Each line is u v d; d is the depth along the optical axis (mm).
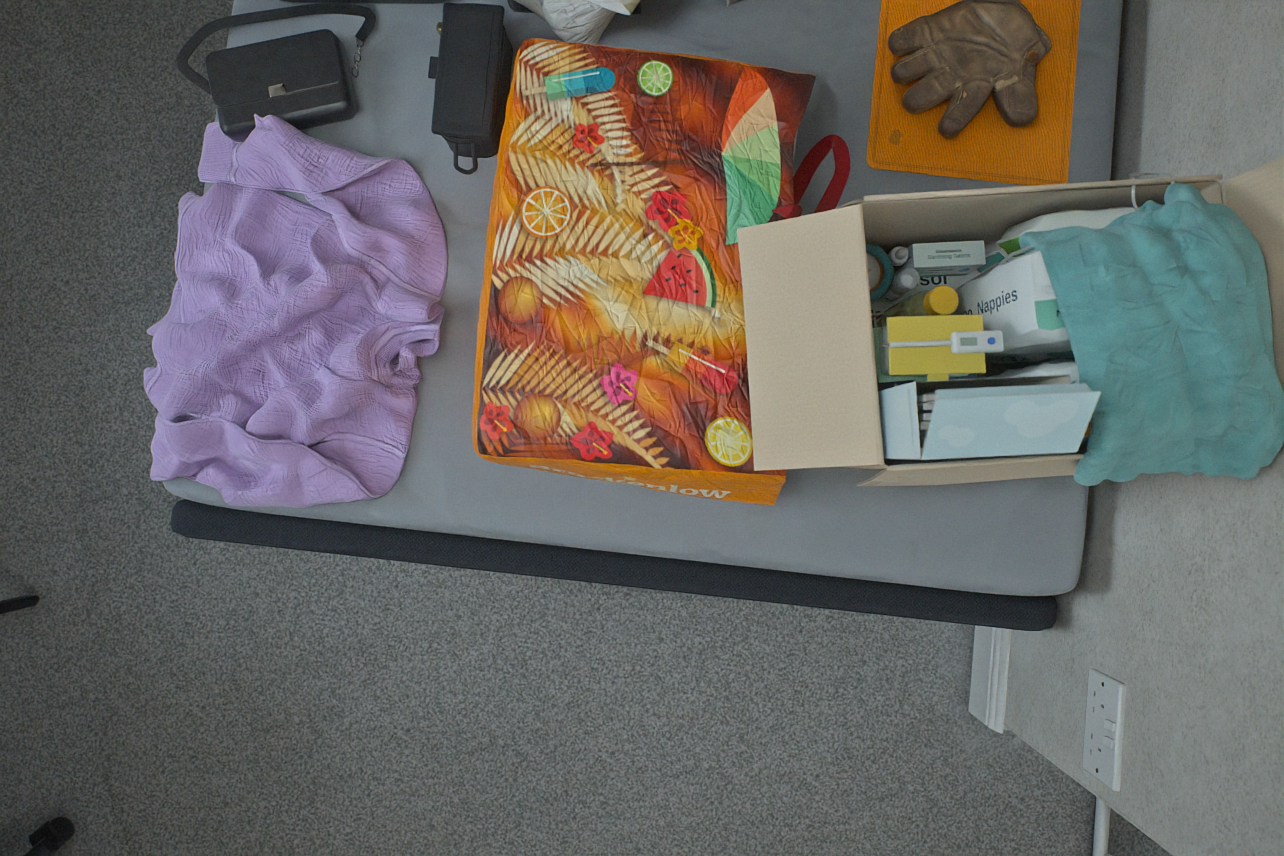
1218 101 1088
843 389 922
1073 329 848
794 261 956
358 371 1121
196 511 1273
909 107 1195
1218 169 1072
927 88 1190
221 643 1624
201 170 1216
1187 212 846
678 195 1052
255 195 1193
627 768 1610
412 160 1219
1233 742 935
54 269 1678
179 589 1631
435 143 1221
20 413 1655
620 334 1039
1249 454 865
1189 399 841
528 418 1026
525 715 1617
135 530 1639
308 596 1632
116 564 1634
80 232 1684
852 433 915
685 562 1274
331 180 1181
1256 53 1024
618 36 1235
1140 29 1299
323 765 1607
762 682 1624
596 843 1599
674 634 1630
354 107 1203
